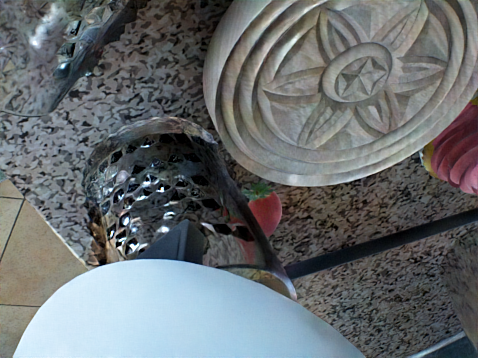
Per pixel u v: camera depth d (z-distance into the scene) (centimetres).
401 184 51.3
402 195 52.1
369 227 53.4
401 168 50.2
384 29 33.1
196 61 39.8
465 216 53.8
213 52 32.5
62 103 39.1
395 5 32.3
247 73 32.7
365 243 53.3
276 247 51.8
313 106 34.8
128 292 10.9
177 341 10.0
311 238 52.3
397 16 32.8
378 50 33.9
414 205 53.2
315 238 52.4
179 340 10.0
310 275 55.1
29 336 11.0
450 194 53.6
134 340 9.9
